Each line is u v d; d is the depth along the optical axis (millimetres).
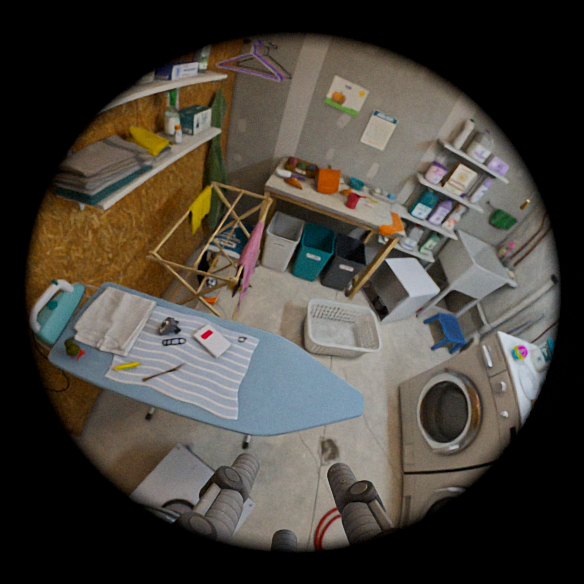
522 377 986
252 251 1150
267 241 2086
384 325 2302
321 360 1879
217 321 891
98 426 1183
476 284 1998
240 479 103
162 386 697
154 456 1192
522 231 1971
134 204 1123
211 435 1353
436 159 1786
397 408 1786
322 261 2148
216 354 795
